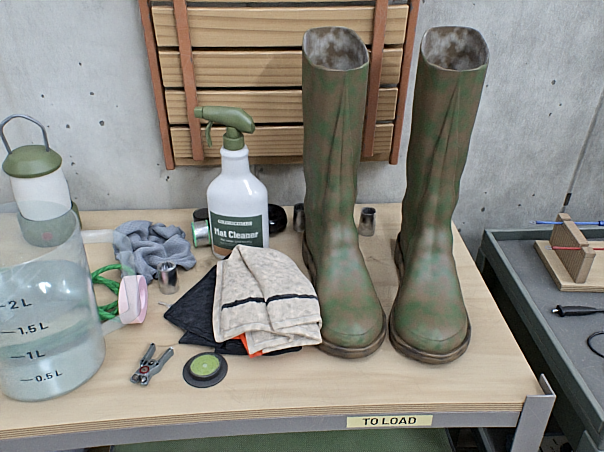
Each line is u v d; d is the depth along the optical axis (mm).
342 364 789
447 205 822
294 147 1006
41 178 947
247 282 819
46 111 1001
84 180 1077
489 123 1059
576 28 975
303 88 798
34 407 738
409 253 883
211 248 1007
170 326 848
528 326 958
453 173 804
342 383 762
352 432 995
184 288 918
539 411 751
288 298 786
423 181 829
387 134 1003
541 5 951
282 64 921
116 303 869
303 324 767
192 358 782
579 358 888
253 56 911
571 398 843
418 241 847
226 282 835
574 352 897
